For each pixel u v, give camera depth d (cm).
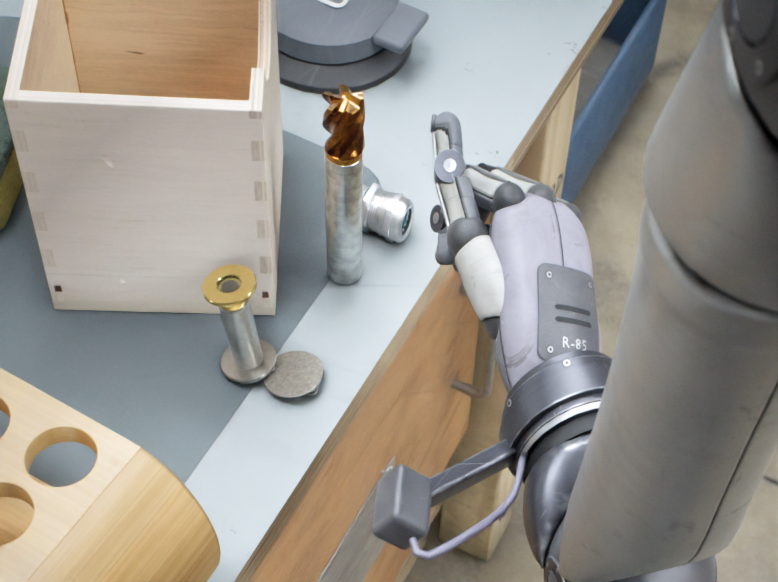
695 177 32.7
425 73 84.8
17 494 55.8
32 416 57.2
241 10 71.2
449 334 121.8
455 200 58.4
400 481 52.2
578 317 57.7
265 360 70.2
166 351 70.7
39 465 66.1
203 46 72.8
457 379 129.3
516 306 56.9
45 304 71.6
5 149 73.0
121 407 68.5
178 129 62.8
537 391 54.8
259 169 64.9
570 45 87.8
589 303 58.4
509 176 60.9
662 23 222.5
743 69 28.0
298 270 74.8
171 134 63.0
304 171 79.0
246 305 67.2
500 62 86.2
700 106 31.6
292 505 67.6
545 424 54.7
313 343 72.1
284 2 82.1
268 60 67.6
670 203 34.4
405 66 85.0
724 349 37.4
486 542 159.3
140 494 56.0
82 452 66.8
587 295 58.4
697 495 43.7
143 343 70.9
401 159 80.4
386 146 80.9
